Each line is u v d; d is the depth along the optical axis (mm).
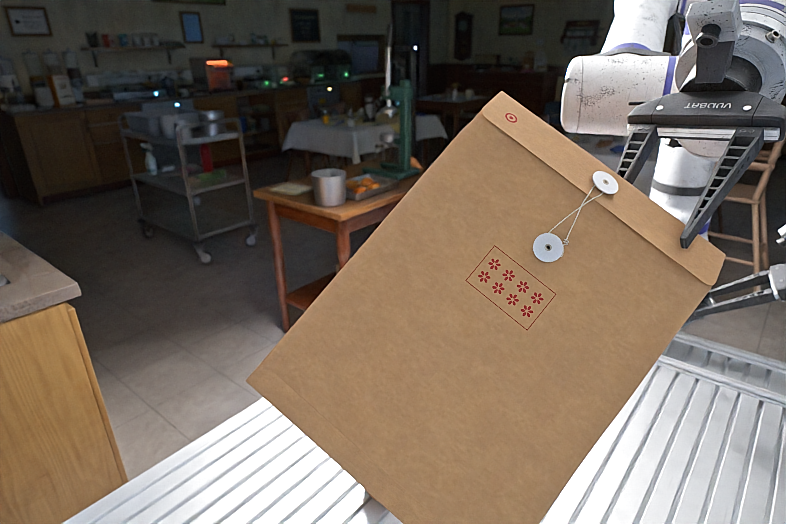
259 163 6529
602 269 403
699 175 1112
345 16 7976
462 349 399
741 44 456
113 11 5460
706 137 467
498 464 385
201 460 971
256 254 3732
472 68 10019
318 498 887
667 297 397
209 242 3968
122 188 5474
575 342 395
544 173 416
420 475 387
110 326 2806
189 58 6093
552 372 393
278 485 914
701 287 397
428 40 9683
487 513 381
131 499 890
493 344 398
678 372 1227
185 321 2846
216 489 907
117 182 5418
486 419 390
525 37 9172
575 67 651
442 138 7190
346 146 4309
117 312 2951
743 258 3560
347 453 391
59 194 5020
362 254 413
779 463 949
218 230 3625
